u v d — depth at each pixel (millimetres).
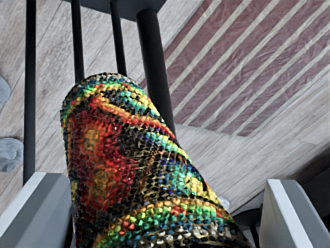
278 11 1431
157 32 711
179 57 1507
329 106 1956
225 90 1704
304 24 1503
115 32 676
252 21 1443
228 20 1417
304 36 1551
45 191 109
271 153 2190
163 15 1353
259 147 2119
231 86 1692
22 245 88
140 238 101
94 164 134
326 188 2190
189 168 130
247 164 2231
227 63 1582
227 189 2413
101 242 108
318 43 1596
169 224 103
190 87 1646
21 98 1516
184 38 1441
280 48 1576
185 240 99
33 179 115
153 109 168
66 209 116
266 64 1630
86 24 1321
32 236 92
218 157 2114
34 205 102
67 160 156
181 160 134
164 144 137
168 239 98
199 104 1741
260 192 2523
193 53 1505
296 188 113
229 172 2260
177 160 130
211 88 1676
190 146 1985
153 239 100
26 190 109
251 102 1802
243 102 1790
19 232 91
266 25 1470
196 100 1716
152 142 136
